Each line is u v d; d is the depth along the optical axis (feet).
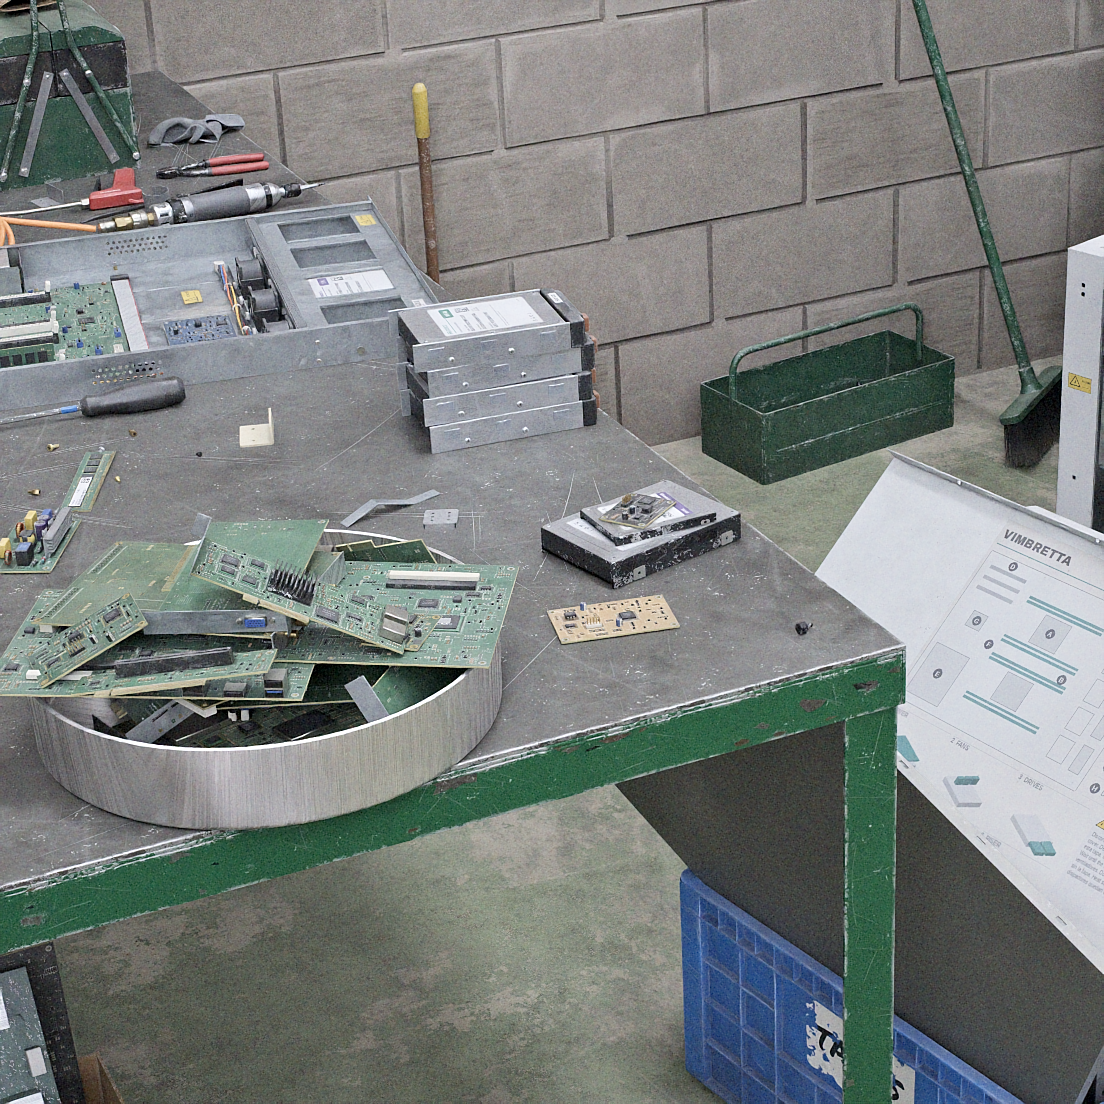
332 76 12.974
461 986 9.729
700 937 8.722
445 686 5.987
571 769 5.959
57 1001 7.751
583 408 7.698
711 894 8.613
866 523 9.011
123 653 5.861
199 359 8.229
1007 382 15.393
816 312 14.864
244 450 7.692
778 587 6.595
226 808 5.545
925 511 8.863
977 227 15.114
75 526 7.194
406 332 7.648
